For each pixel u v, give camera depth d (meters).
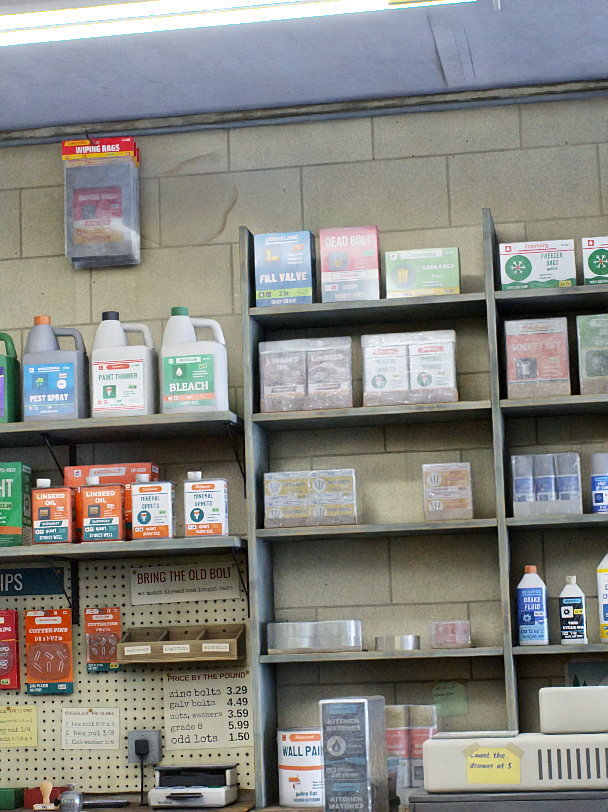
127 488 4.678
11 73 4.532
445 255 4.539
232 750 4.651
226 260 4.862
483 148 4.779
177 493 4.796
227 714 4.663
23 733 4.752
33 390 4.574
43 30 3.688
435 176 4.792
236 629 4.685
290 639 4.467
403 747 4.378
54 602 4.789
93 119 4.939
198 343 4.523
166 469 4.810
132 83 4.642
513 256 4.511
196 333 4.848
